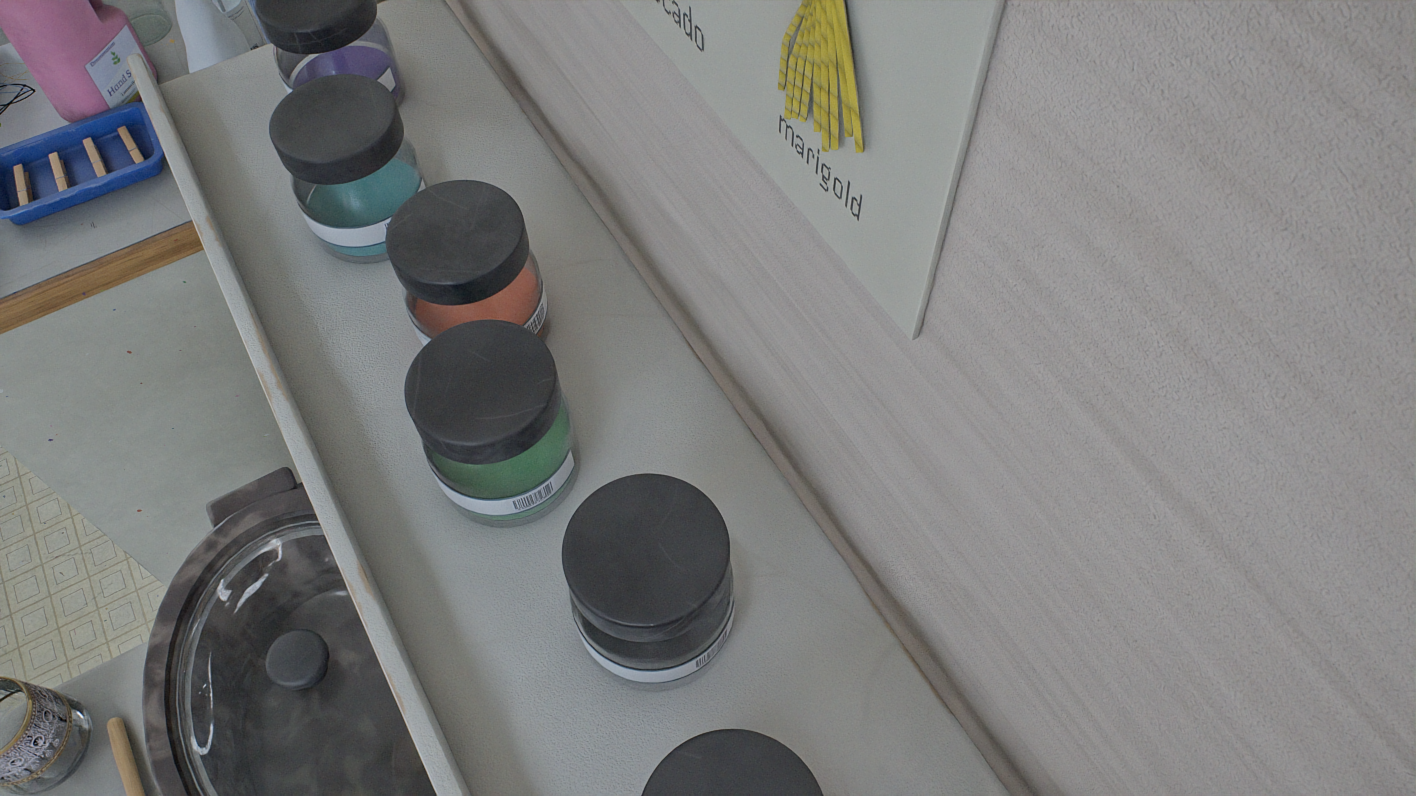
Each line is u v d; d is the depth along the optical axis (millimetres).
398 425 445
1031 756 358
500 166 525
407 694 361
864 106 257
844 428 376
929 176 245
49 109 1300
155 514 1553
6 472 2072
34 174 1236
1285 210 165
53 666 1858
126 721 901
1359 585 187
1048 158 211
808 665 387
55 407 1307
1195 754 263
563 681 385
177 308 1292
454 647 393
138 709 907
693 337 496
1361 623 190
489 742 374
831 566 407
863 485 385
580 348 464
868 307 315
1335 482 181
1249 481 201
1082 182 205
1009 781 388
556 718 378
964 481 310
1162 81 176
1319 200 159
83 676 923
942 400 299
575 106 497
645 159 440
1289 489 192
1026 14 198
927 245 260
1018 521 291
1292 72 153
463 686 385
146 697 730
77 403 1320
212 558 785
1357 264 158
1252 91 161
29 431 1313
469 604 402
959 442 302
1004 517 298
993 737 382
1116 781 309
